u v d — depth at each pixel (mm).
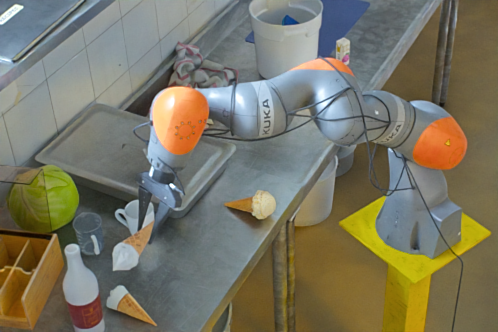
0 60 1966
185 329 2166
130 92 3061
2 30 2036
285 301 2833
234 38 3516
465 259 3758
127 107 2993
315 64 2149
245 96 2049
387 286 2868
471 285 3641
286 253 2959
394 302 2873
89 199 2562
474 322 3486
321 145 2951
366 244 2647
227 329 2655
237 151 2942
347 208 4039
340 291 3640
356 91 2101
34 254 2341
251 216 2480
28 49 1995
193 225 2459
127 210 2386
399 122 2264
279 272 2740
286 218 2526
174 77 3189
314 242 3872
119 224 2473
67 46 2665
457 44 5117
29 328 2180
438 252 2581
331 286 3664
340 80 2120
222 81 3211
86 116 2773
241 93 2056
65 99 2727
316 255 3808
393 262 2582
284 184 2584
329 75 2126
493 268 3712
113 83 2949
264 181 2598
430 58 5010
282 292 2798
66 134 2702
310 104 2144
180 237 2423
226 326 2624
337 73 2132
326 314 3545
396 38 3472
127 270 2331
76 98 2778
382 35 3494
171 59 3261
